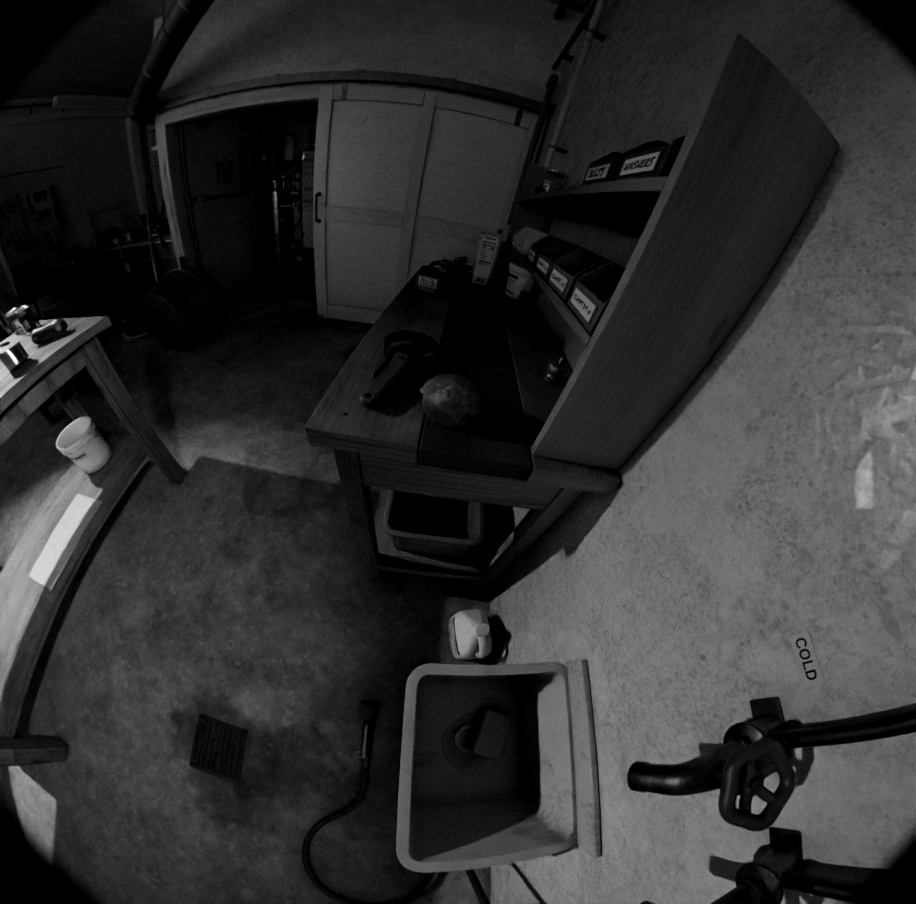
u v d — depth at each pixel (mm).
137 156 1335
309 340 2044
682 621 268
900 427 81
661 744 216
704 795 130
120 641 496
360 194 1575
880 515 92
